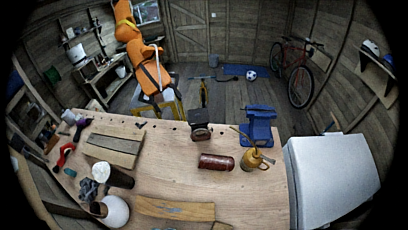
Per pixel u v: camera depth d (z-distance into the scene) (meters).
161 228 0.284
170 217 0.297
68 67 1.361
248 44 2.575
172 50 2.935
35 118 0.449
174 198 0.370
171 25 2.427
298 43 1.794
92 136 0.532
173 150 0.517
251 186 0.382
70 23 1.086
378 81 0.321
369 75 0.427
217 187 0.395
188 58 3.116
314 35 1.268
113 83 2.536
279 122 1.616
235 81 2.404
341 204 0.220
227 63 3.011
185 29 2.504
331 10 0.715
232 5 1.961
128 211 0.293
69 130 0.610
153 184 0.408
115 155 0.457
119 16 0.309
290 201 0.405
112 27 2.228
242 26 2.279
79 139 0.555
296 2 1.441
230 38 2.551
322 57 1.166
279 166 0.418
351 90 0.730
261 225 0.269
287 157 0.556
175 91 0.373
